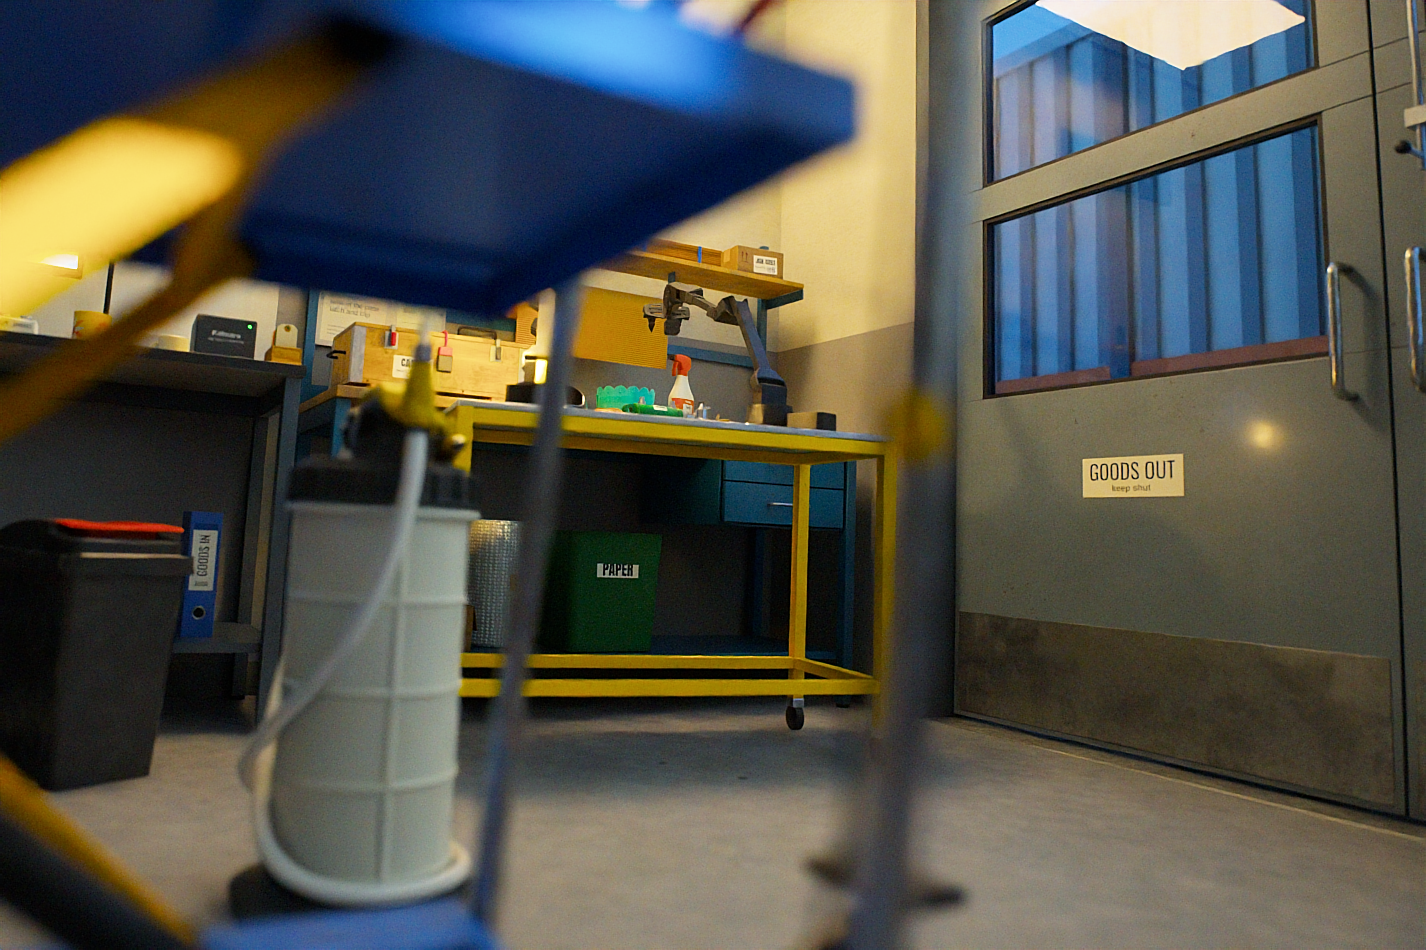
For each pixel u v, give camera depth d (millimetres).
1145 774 2398
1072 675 2758
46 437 2713
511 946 1242
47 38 463
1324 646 2194
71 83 512
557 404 896
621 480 3556
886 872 440
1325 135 2297
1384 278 2162
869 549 492
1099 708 2673
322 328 3076
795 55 448
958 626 3145
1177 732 2473
